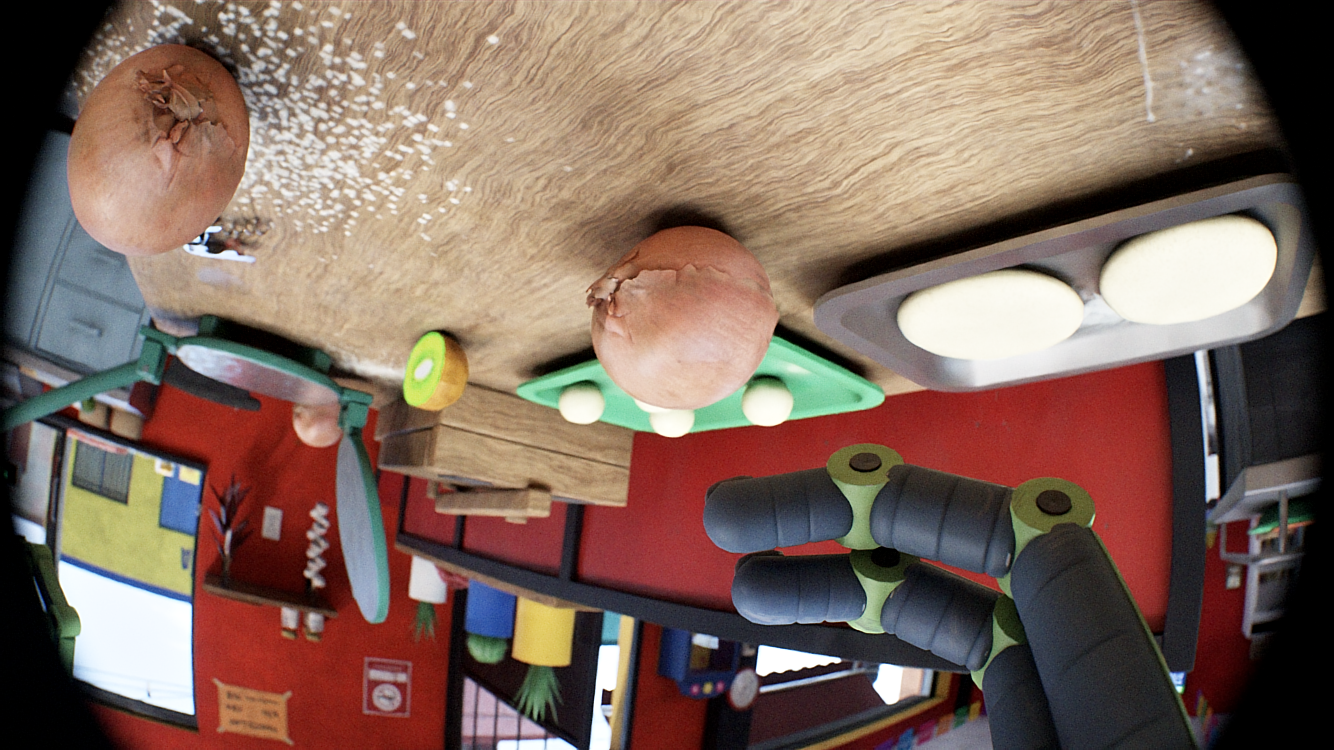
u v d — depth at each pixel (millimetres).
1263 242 141
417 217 260
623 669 2873
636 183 224
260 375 489
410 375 420
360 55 155
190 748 1377
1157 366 338
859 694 5707
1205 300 194
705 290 211
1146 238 176
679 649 2826
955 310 260
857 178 202
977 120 159
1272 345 240
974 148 172
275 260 314
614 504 642
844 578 105
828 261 266
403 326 416
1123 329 266
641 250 231
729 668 2999
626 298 219
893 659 441
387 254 300
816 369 351
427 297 357
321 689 1847
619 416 548
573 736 1541
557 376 426
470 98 179
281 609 1826
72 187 103
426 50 155
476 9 140
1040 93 139
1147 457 330
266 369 459
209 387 1549
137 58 105
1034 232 201
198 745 1408
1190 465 291
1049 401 409
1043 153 164
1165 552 298
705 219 245
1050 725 63
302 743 1720
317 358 497
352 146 204
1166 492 311
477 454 548
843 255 258
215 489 1743
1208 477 1487
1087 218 182
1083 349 289
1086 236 172
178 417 1679
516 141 202
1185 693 3287
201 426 1741
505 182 229
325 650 1904
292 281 345
